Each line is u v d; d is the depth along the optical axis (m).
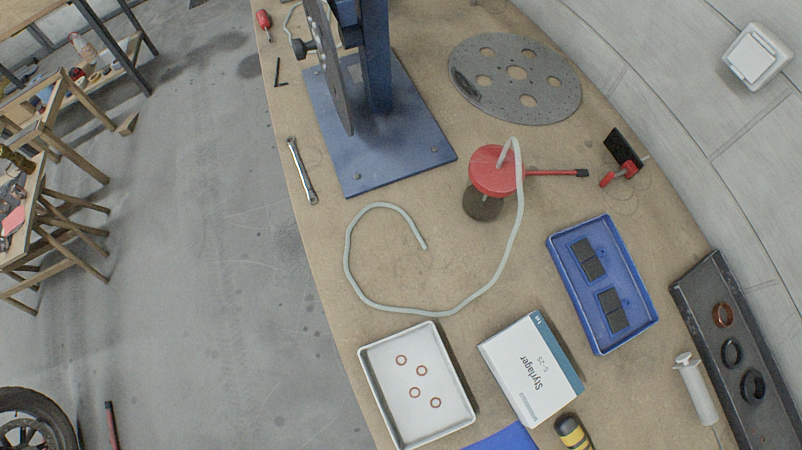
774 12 0.255
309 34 0.719
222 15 2.294
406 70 0.656
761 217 0.374
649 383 0.398
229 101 1.829
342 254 0.489
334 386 1.193
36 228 0.938
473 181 0.424
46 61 2.316
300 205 0.523
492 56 0.681
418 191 0.534
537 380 0.371
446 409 0.394
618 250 0.486
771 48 0.257
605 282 0.465
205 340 1.247
